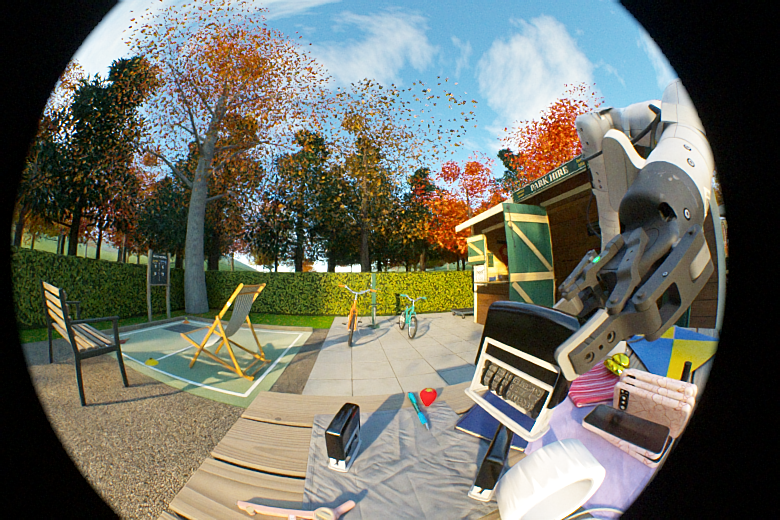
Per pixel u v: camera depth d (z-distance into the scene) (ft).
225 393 4.145
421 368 6.812
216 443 2.274
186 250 14.066
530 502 0.170
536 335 0.313
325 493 0.463
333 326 14.023
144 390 2.737
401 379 6.036
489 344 0.442
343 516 0.354
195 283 14.100
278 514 0.306
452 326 12.957
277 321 14.627
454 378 5.715
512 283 7.134
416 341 10.245
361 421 1.010
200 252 14.936
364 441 0.824
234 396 4.126
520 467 0.300
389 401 1.243
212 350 7.000
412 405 1.172
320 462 0.647
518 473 0.285
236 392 4.350
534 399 0.277
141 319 8.521
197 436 2.235
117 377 2.484
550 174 5.835
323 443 0.790
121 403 1.768
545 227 7.173
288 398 1.213
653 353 0.536
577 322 0.239
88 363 1.980
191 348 6.612
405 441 0.811
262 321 14.251
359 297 18.309
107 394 1.650
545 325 0.299
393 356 8.224
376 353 8.658
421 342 10.014
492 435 0.694
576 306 0.339
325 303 17.971
